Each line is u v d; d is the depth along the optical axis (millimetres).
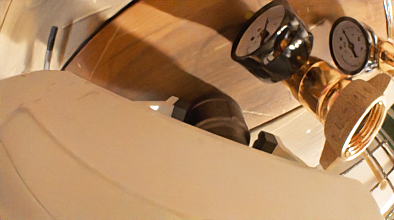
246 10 92
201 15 93
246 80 119
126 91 118
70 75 59
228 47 106
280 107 134
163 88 119
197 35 100
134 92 119
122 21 91
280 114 138
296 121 144
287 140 158
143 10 89
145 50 103
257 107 132
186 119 109
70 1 74
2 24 51
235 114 102
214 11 92
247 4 90
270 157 56
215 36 101
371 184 436
